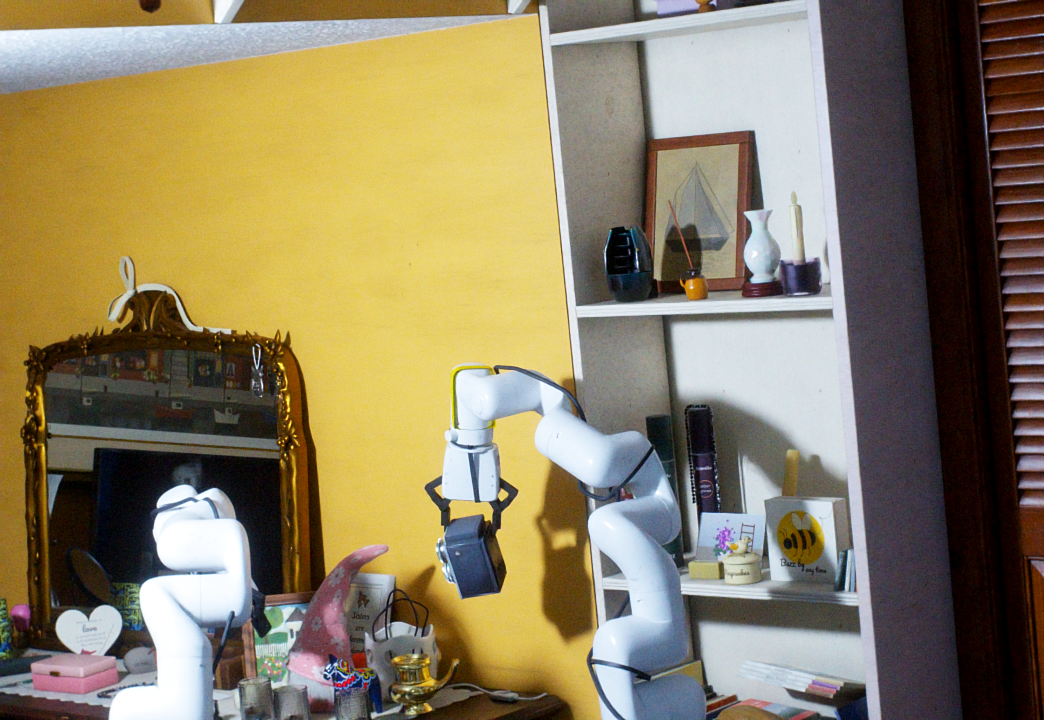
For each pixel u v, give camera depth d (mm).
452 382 4051
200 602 3681
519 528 4399
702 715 3774
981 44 3954
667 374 4436
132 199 5023
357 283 4602
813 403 4231
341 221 4609
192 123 4864
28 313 5317
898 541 3955
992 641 4046
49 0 3403
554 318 4275
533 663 4419
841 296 3851
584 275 4259
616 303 4215
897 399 3961
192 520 3794
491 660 4491
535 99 4239
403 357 4544
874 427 3907
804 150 4174
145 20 3536
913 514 3992
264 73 4701
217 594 3687
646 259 4193
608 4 4324
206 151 4846
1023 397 3988
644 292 4200
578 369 4253
